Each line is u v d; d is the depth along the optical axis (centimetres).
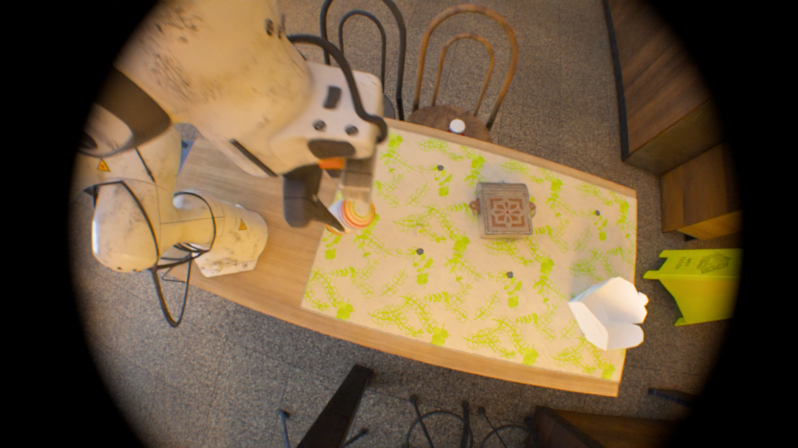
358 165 21.1
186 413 119.4
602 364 59.9
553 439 100.2
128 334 128.0
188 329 130.5
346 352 130.2
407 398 125.2
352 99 16.7
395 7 78.9
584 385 58.9
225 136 14.6
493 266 65.8
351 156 18.3
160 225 34.0
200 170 71.4
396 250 66.5
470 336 61.9
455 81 168.6
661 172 152.0
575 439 87.6
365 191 20.7
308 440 54.9
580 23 189.1
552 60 176.2
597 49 181.9
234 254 57.4
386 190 70.0
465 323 62.6
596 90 170.8
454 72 170.4
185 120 13.8
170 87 10.5
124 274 136.5
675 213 136.9
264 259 65.6
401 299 63.8
